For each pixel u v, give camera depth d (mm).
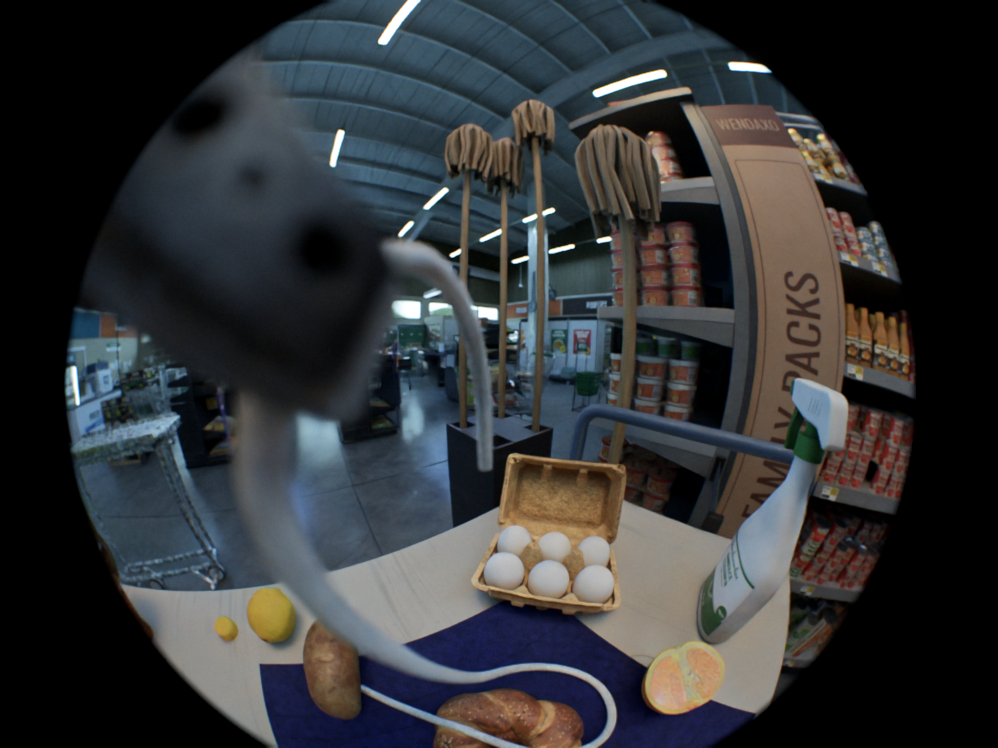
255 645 70
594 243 8466
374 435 2668
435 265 53
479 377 100
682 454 529
